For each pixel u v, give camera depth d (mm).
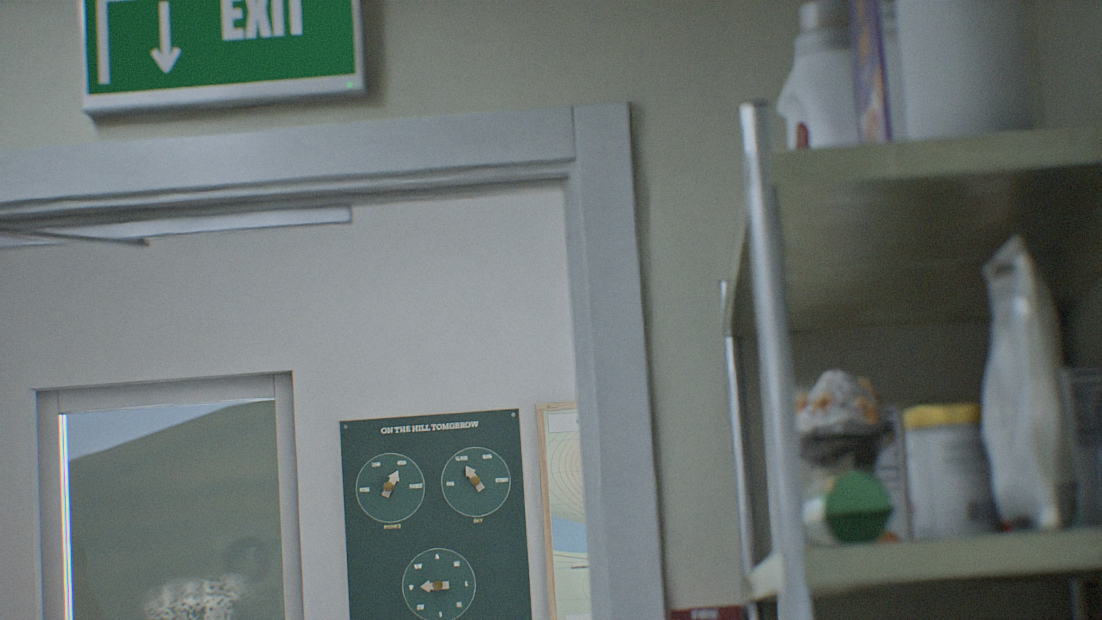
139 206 2914
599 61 2886
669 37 2886
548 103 2882
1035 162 1838
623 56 2886
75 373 4822
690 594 2776
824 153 1850
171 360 4815
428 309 4800
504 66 2893
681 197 2853
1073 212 2066
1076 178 1902
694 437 2805
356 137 2873
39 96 2922
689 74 2877
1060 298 2638
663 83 2877
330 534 4738
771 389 1822
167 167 2881
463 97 2889
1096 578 2610
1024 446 1838
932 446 1997
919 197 1941
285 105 2901
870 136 2209
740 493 2756
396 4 2913
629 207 2839
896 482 2584
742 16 2885
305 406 4783
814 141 2315
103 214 2941
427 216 4831
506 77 2890
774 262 1837
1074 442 2117
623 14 2894
